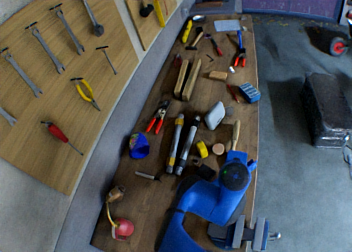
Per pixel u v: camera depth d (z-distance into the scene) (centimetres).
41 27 46.1
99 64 77.1
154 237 75.9
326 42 256.5
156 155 100.1
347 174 138.8
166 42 148.3
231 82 118.8
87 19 64.6
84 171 77.2
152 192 88.7
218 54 139.4
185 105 115.7
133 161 101.0
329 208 128.6
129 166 99.7
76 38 61.7
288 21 315.0
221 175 42.8
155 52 131.8
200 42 154.9
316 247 114.2
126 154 104.6
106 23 76.0
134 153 99.7
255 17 342.3
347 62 219.7
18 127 44.7
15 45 39.2
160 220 80.0
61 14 48.7
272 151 175.8
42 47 48.6
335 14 290.8
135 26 100.5
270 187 156.7
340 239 109.7
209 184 48.3
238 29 157.3
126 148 107.0
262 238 55.8
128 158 102.8
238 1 341.6
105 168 91.5
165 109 115.0
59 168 61.6
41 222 54.0
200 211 45.3
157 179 91.2
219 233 62.1
